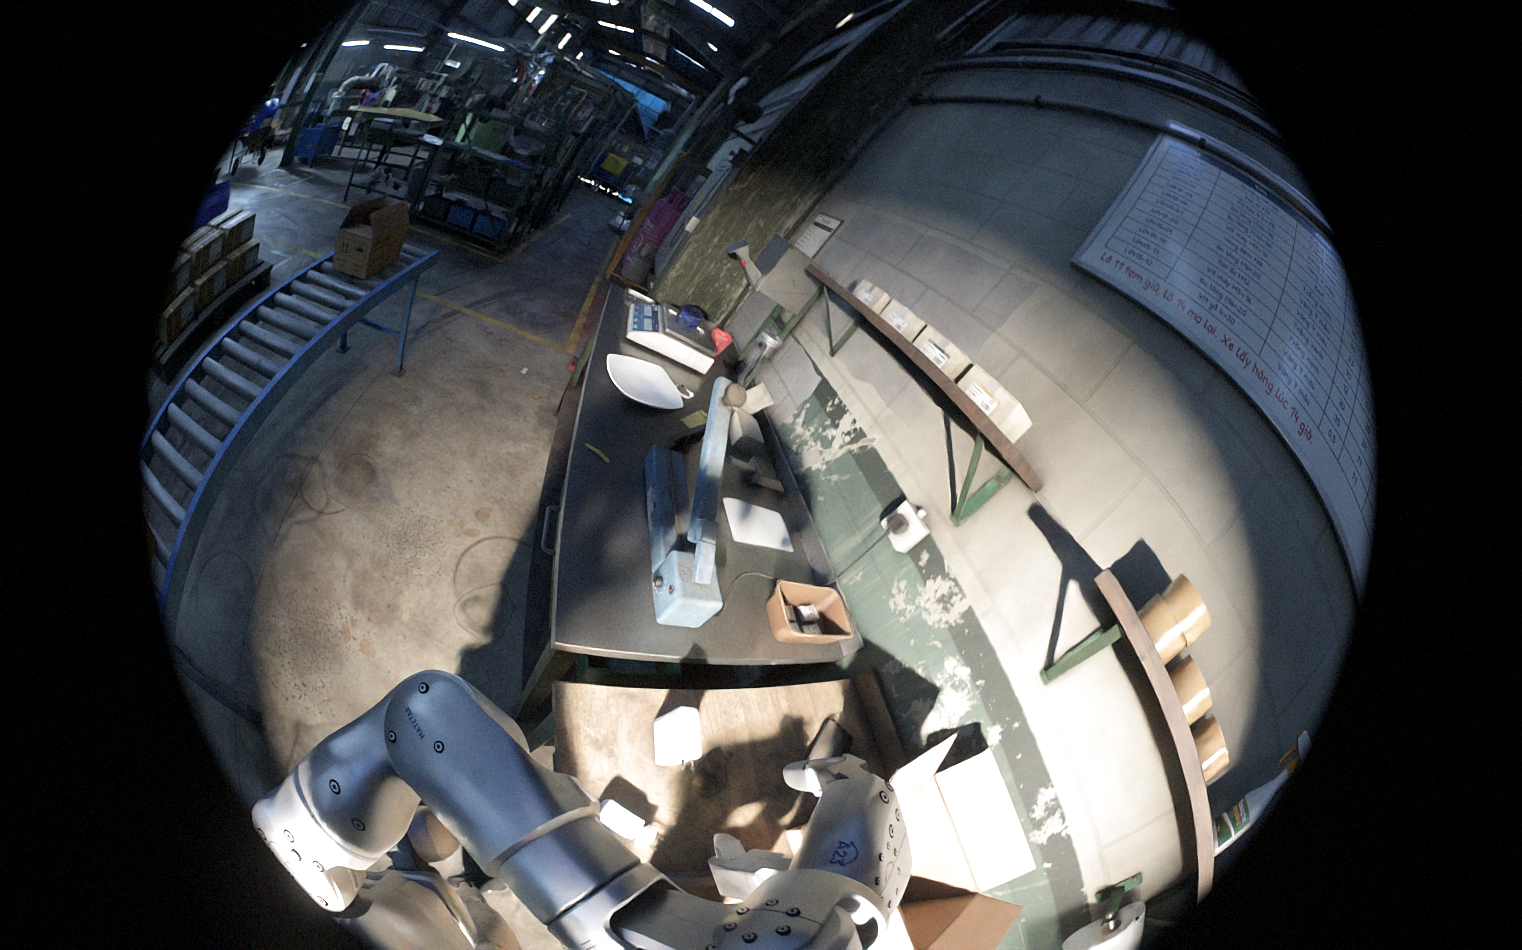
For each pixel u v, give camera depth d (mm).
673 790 424
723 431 741
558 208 5011
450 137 2042
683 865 330
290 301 495
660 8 3032
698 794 438
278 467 645
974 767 463
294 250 951
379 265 878
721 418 744
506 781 91
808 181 1694
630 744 447
